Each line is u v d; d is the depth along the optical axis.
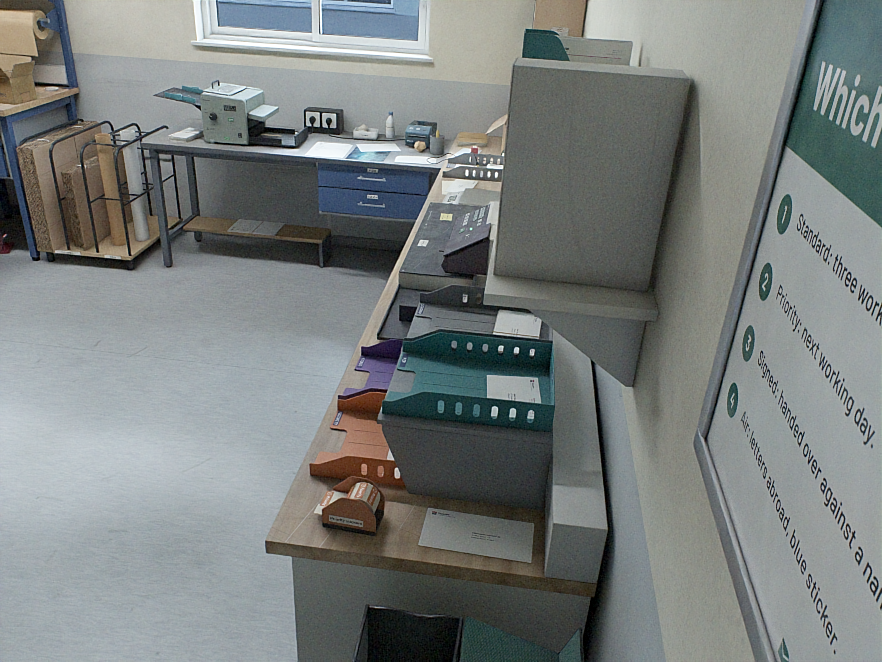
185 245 4.808
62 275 4.316
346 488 1.505
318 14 4.398
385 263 4.711
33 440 2.952
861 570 0.438
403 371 1.668
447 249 2.415
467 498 1.563
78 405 3.178
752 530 0.625
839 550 0.468
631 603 1.121
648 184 1.116
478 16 4.193
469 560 1.418
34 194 4.219
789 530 0.548
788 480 0.560
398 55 4.333
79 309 3.954
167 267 4.487
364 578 1.453
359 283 4.424
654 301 1.164
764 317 0.650
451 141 4.478
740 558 0.636
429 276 2.422
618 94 1.065
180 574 2.384
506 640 1.301
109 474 2.795
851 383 0.475
